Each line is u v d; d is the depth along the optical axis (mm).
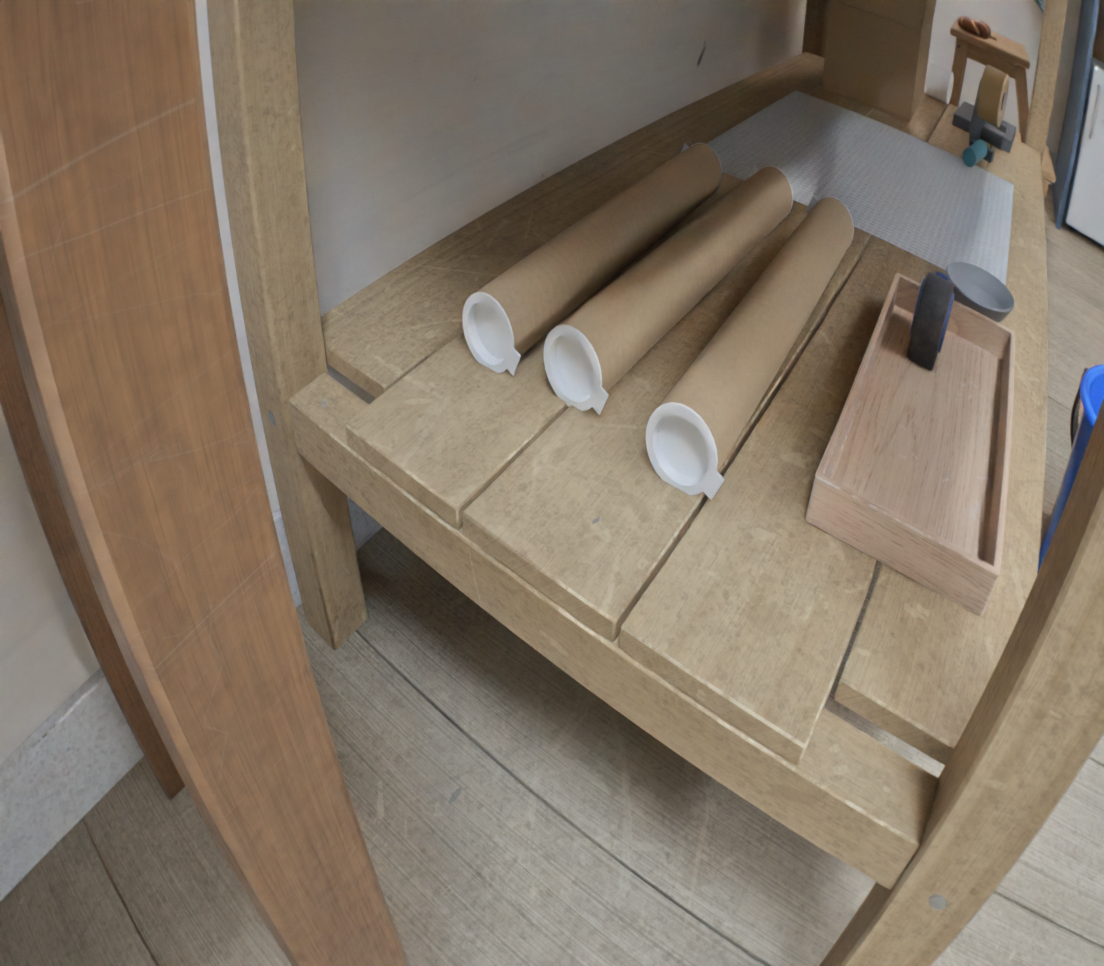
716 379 540
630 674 465
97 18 83
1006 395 606
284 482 702
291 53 522
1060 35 1278
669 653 441
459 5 791
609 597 471
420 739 732
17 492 483
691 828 672
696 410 513
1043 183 1587
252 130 516
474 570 536
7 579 487
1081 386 755
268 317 594
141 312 109
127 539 118
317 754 187
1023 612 315
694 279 688
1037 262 922
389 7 705
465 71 839
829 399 634
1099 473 235
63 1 77
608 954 581
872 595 474
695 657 439
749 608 467
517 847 654
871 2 1308
